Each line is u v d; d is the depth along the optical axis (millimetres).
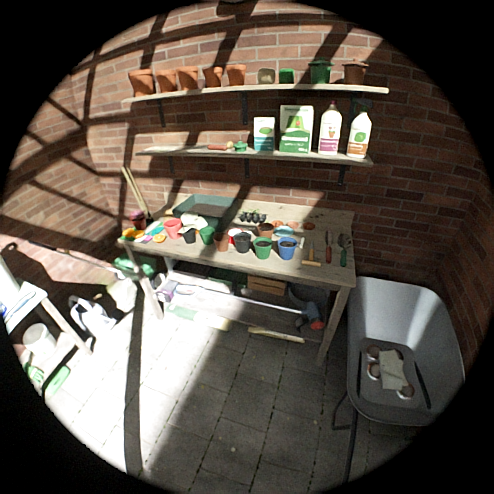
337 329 1739
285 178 1363
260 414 1272
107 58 1211
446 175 1046
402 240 1341
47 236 1507
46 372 1232
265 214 1478
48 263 1543
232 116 1243
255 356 1586
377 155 1121
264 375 1472
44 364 1278
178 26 1014
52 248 1194
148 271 2027
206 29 998
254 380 1447
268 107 1158
